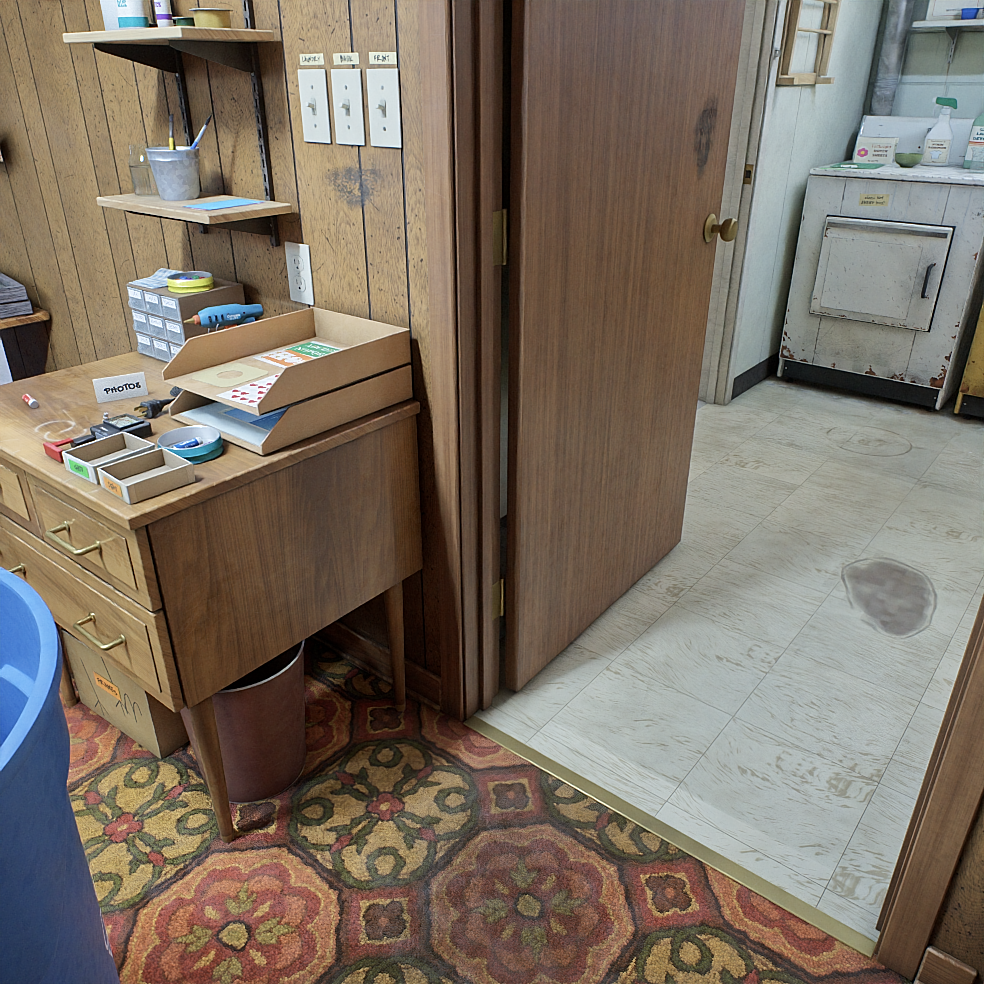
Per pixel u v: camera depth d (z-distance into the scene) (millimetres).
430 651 1781
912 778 1640
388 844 1500
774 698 1852
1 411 1453
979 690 1042
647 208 1716
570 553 1869
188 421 1391
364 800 1591
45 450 1274
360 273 1500
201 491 1181
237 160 1605
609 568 2072
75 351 2355
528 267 1428
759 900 1397
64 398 1512
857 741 1732
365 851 1486
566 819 1550
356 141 1385
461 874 1443
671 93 1664
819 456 3034
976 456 3033
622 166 1588
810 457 3026
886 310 3326
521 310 1457
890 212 3218
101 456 1273
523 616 1769
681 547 2447
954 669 1942
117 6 1379
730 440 3169
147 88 1705
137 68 1702
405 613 1789
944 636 2057
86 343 2293
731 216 3183
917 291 3233
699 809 1571
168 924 1358
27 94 2017
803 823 1541
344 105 1361
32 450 1301
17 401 1498
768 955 1310
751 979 1275
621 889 1416
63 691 1805
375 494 1491
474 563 1636
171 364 1383
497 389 1530
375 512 1505
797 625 2098
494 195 1367
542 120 1346
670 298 1926
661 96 1635
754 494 2758
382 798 1596
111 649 1349
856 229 3290
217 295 1649
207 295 1631
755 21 2887
